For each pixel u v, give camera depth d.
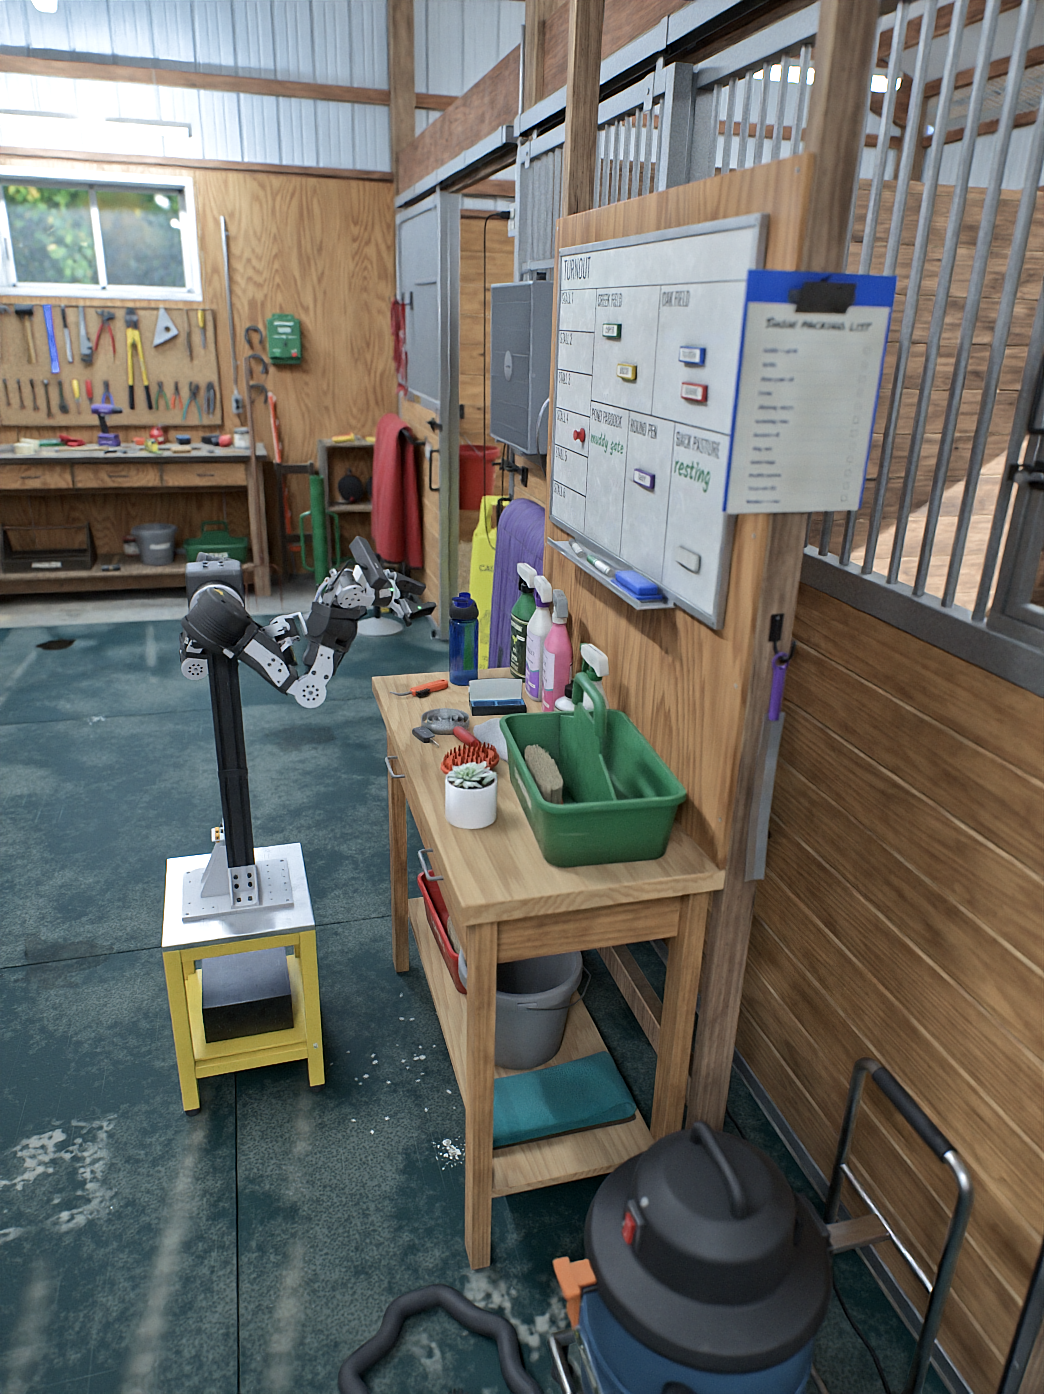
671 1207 1.364
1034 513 1.374
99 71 5.516
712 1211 1.351
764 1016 2.254
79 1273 1.840
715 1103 1.837
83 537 6.315
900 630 1.670
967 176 1.465
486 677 2.470
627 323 1.794
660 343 1.663
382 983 2.660
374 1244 1.914
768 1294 1.352
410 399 5.734
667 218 1.627
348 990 2.628
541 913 1.558
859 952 1.862
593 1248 1.433
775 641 1.480
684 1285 1.340
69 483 5.656
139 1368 1.678
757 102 6.630
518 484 3.656
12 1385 1.646
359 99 5.915
